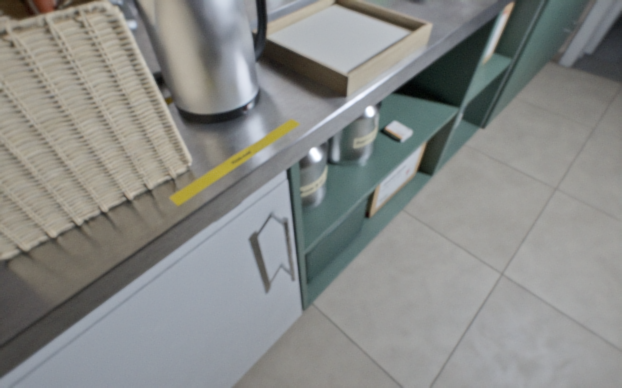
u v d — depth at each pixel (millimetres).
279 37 581
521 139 1755
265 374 1065
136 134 335
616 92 2009
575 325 1144
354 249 1216
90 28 256
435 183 1570
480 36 976
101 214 364
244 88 447
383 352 1100
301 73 538
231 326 721
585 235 1372
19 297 305
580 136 1761
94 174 333
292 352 1105
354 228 1164
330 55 537
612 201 1482
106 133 316
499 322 1155
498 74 1434
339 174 966
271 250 663
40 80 256
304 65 521
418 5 705
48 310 296
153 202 374
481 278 1260
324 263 1128
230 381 922
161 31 368
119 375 508
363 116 855
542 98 1984
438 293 1226
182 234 370
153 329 509
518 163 1643
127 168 352
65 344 398
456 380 1044
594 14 1957
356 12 641
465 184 1563
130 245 338
